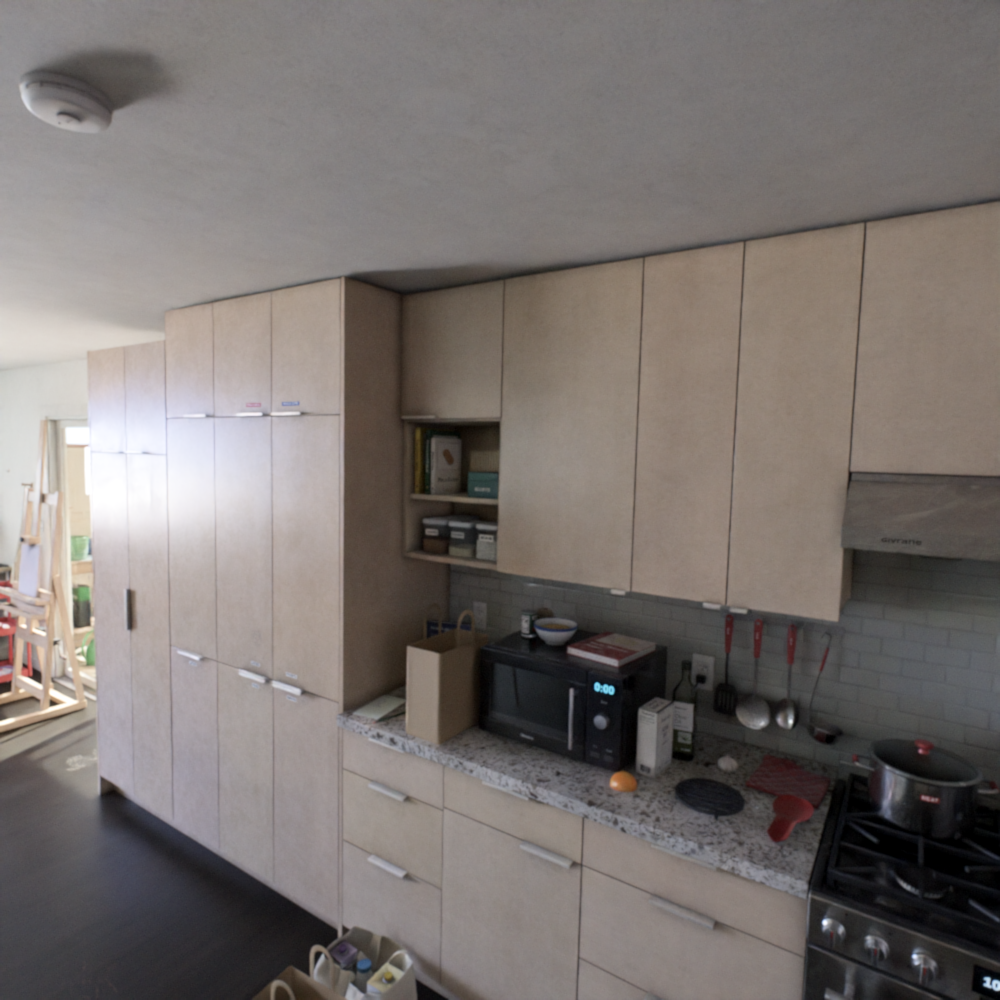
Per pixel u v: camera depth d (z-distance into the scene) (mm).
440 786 2002
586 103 1065
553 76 992
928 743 1587
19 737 3938
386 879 2159
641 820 1613
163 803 2954
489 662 2055
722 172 1310
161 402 2784
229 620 2588
